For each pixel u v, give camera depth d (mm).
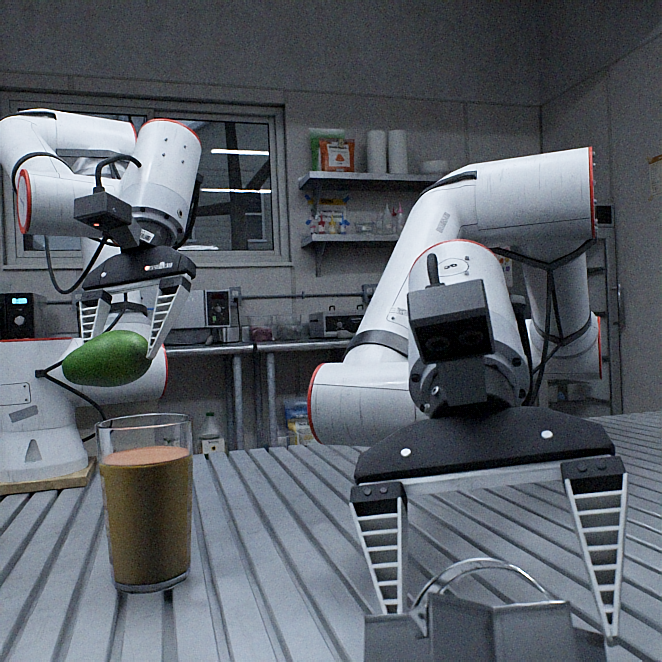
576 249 814
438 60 3988
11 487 890
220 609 507
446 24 4006
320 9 3775
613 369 3501
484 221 788
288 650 428
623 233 3489
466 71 4043
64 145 1056
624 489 295
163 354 1043
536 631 223
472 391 351
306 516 730
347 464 996
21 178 748
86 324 666
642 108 3318
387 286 663
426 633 241
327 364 579
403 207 3914
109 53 3440
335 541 641
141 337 622
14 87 3318
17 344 915
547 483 832
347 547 622
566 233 770
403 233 769
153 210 685
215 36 3600
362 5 3849
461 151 4028
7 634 469
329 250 3778
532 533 641
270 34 3689
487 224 789
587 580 522
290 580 546
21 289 3308
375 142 3640
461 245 481
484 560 268
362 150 3842
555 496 770
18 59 3314
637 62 3339
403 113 3919
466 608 231
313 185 3724
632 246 3427
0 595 541
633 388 3463
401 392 520
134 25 3477
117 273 680
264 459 1061
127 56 3466
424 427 364
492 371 374
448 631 222
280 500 808
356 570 563
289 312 3707
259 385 3539
